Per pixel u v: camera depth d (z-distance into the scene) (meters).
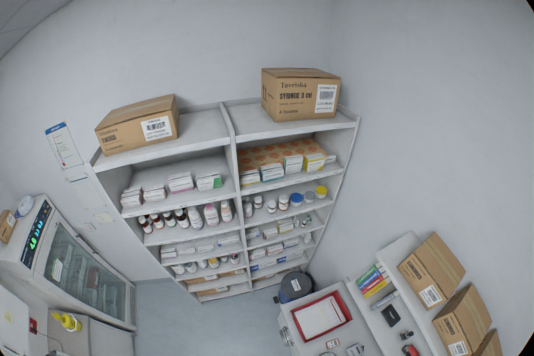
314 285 1.797
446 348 0.214
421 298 0.399
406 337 0.469
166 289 1.860
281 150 1.144
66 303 0.690
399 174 0.697
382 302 0.595
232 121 0.811
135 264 1.576
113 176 0.739
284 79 0.687
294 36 0.832
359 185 0.979
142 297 1.721
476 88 0.280
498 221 0.250
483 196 0.318
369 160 0.871
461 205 0.409
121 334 1.083
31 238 0.539
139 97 0.790
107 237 1.252
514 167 0.192
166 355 1.219
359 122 0.884
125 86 0.729
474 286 0.277
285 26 0.787
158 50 0.690
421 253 0.438
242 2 0.662
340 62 0.885
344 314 1.006
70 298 0.700
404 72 0.544
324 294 1.148
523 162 0.155
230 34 0.751
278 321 1.524
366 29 0.632
